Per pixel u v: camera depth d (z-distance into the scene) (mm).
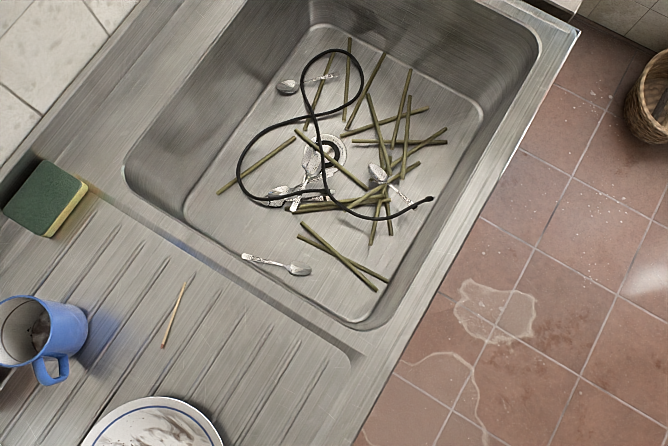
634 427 1446
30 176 664
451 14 834
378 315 782
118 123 722
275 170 961
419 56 976
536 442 1435
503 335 1512
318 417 626
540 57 753
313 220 936
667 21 1638
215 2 776
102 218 692
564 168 1652
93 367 639
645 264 1570
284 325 656
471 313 1529
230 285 669
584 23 1796
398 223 935
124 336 651
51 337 558
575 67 1750
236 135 980
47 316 652
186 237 679
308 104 975
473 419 1450
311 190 918
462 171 840
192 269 674
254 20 830
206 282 670
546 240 1589
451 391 1470
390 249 922
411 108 996
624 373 1485
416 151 972
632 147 1672
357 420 618
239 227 932
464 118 991
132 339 650
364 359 639
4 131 622
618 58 1760
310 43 1034
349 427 617
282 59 1006
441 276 665
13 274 672
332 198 896
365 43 1032
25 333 632
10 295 664
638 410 1458
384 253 920
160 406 613
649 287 1551
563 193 1630
